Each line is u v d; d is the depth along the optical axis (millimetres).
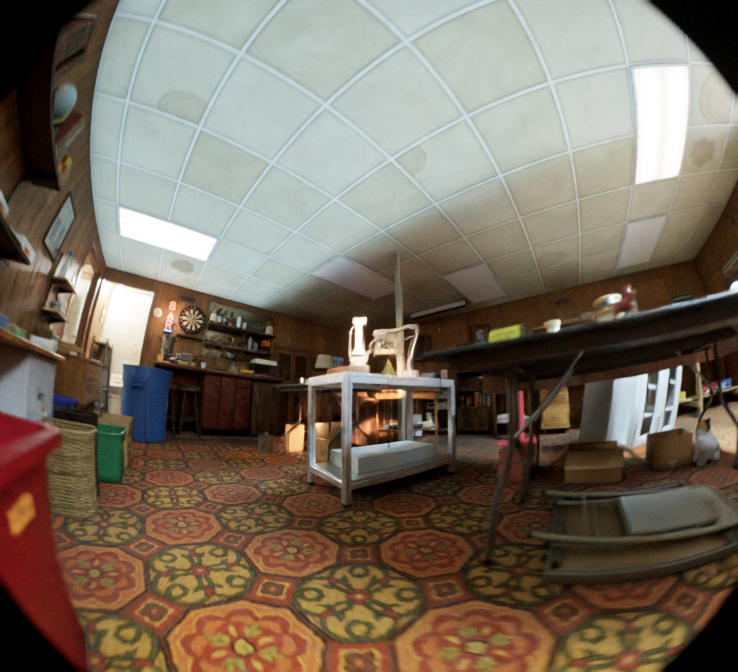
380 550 713
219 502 974
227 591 387
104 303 2629
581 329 512
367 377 1363
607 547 386
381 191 1807
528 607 305
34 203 416
